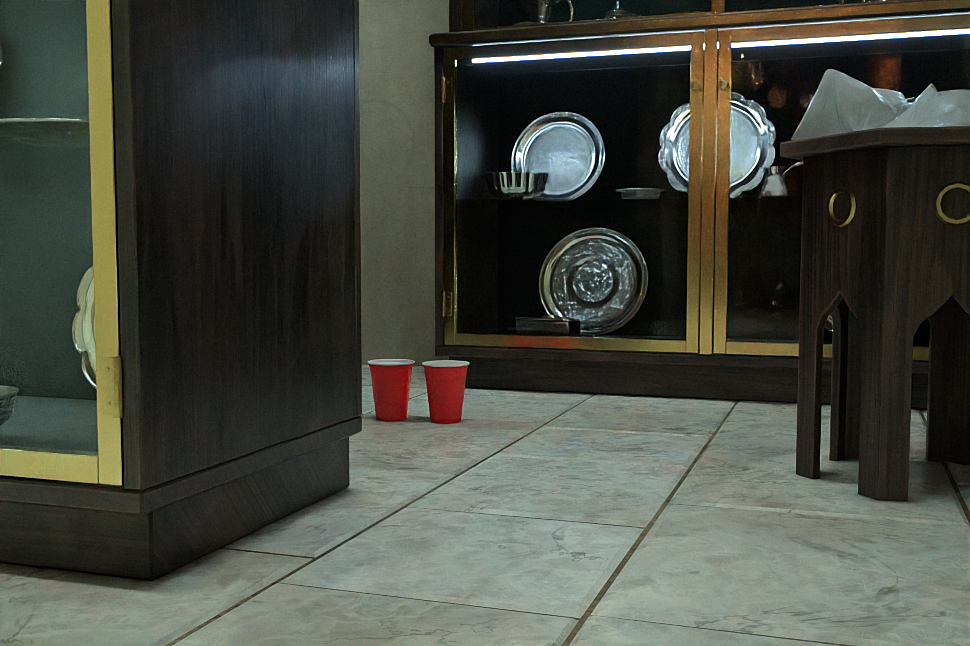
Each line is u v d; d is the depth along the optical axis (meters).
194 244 1.103
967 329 1.656
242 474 1.204
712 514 1.362
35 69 1.618
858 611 0.999
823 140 1.480
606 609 1.005
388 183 3.065
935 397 1.696
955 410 1.683
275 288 1.263
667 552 1.192
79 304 1.581
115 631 0.944
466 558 1.168
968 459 1.674
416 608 1.006
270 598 1.034
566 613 0.998
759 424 2.057
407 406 2.110
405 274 3.068
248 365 1.210
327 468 1.447
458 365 2.047
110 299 1.028
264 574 1.109
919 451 1.785
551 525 1.308
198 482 1.122
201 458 1.126
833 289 1.512
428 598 1.043
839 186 1.494
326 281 1.387
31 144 1.142
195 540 1.154
